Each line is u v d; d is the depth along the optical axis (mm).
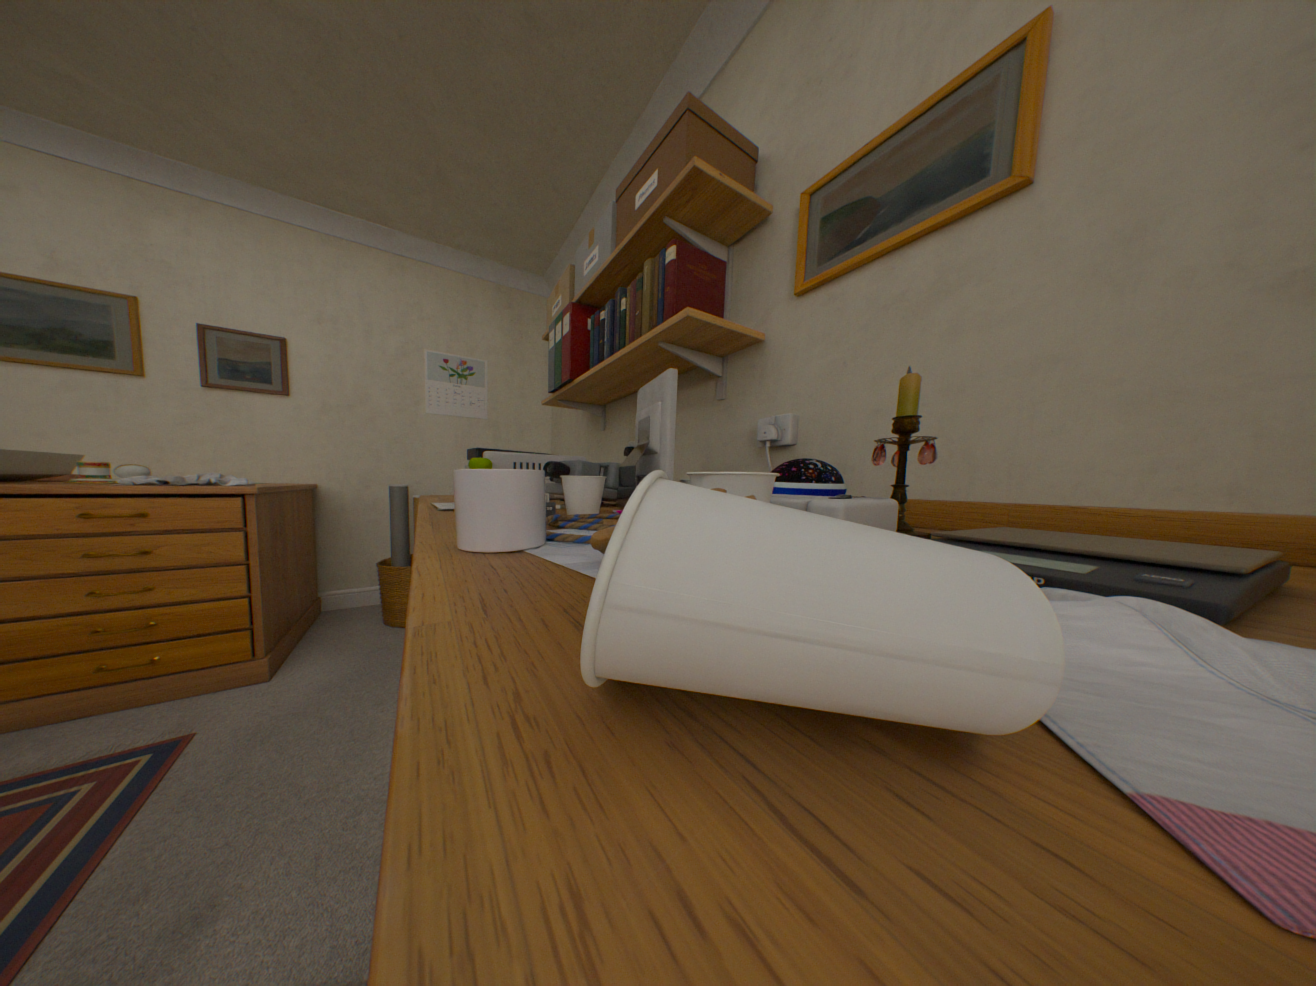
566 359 1223
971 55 516
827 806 71
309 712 971
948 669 73
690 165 685
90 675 924
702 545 84
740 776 78
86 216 1269
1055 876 59
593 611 77
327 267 1605
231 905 532
